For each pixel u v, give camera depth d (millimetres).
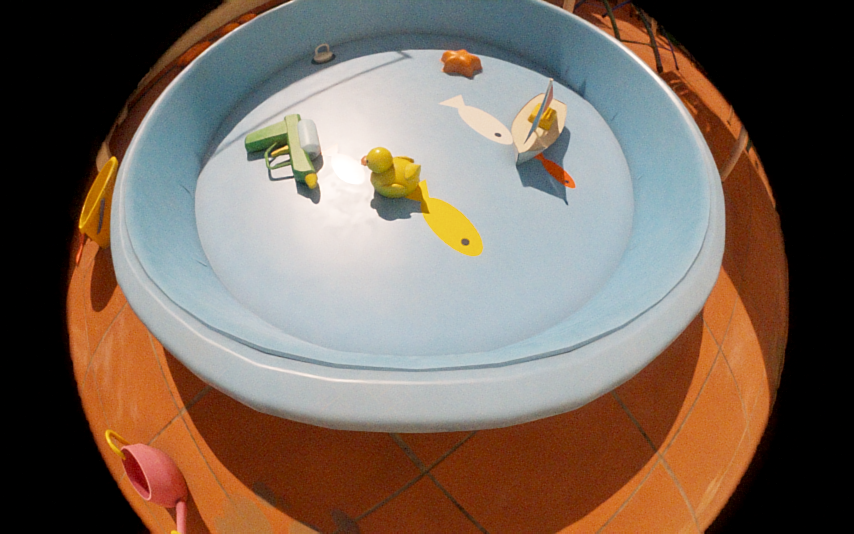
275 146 526
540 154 539
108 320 407
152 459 284
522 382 213
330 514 348
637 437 392
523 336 426
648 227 437
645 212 468
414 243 465
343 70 617
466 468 378
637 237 459
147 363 392
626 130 545
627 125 538
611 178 535
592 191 518
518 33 629
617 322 237
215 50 421
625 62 468
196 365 206
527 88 616
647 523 338
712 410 401
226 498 338
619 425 399
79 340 375
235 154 521
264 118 556
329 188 493
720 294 482
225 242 456
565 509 358
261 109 568
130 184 280
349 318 425
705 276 251
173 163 417
